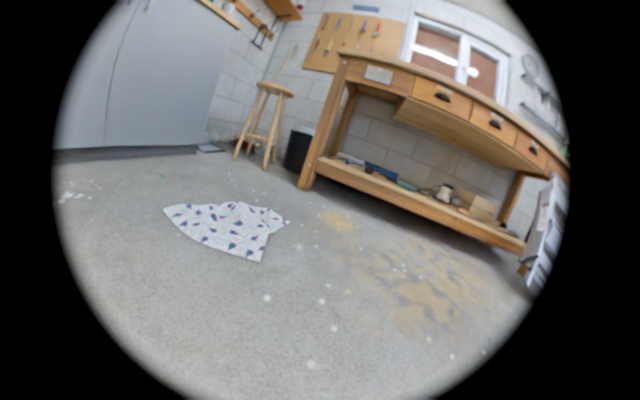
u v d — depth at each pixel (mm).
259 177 946
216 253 334
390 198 808
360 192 1382
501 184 932
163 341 106
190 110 730
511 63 695
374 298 337
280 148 1686
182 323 151
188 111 721
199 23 511
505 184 911
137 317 112
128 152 515
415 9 985
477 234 628
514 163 604
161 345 99
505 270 533
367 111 1344
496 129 534
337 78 820
